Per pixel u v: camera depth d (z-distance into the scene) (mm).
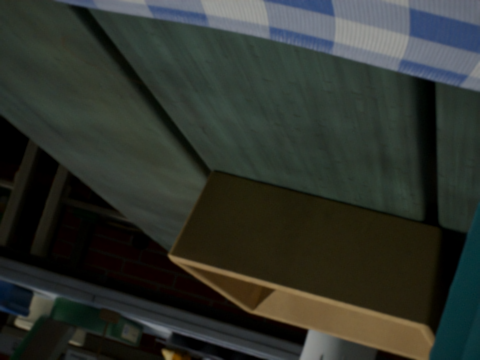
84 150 829
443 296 769
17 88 695
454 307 98
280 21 436
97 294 2908
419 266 709
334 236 725
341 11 407
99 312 3032
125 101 644
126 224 5008
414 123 520
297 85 515
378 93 491
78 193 5034
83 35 540
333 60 466
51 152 879
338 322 921
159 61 545
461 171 574
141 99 631
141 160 801
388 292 707
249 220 739
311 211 733
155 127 685
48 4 509
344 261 718
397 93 483
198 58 521
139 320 3011
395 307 703
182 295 5285
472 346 91
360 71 470
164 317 2867
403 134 541
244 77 528
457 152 543
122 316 3039
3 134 5577
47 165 5510
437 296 729
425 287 704
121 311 2888
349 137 575
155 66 556
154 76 574
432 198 714
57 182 4914
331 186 698
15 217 4921
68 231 5431
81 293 2912
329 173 666
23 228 5220
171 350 3015
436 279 712
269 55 485
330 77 490
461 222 687
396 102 496
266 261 727
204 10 450
